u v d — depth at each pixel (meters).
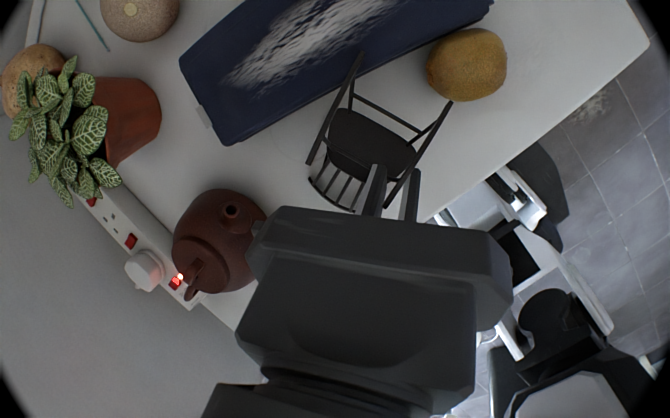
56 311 0.314
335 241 0.117
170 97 0.277
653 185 0.934
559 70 0.176
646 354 1.286
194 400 0.378
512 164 0.959
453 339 0.085
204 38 0.196
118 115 0.227
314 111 0.245
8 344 0.246
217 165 0.298
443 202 0.249
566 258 1.210
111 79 0.236
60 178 0.242
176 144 0.301
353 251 0.112
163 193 0.341
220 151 0.289
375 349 0.085
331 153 0.200
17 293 0.285
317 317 0.096
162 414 0.335
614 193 1.014
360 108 0.234
